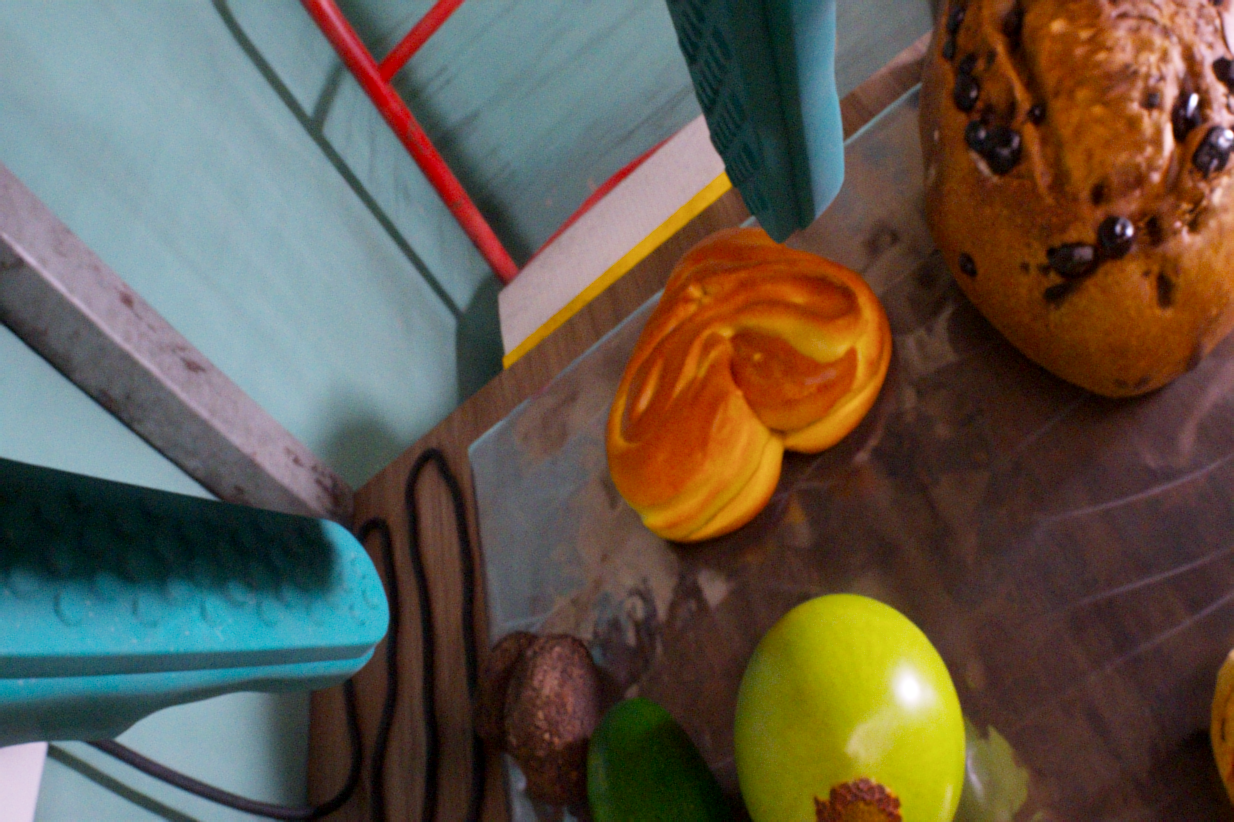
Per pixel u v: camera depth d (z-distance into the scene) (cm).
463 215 83.8
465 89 109.5
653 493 34.1
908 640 22.8
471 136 113.9
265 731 42.1
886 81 44.3
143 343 39.4
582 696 31.1
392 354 77.2
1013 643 27.1
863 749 20.8
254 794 39.4
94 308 36.9
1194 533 25.3
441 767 38.3
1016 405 31.2
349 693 43.5
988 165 28.6
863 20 119.6
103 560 6.6
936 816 21.3
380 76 73.1
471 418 50.4
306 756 44.2
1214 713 21.6
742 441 33.4
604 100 116.3
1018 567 28.2
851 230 40.4
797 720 21.8
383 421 69.9
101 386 38.9
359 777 40.9
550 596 39.7
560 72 111.9
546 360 49.0
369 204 87.3
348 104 93.5
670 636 34.8
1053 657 26.2
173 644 6.9
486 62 108.0
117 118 50.1
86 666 6.1
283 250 65.3
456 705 39.7
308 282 67.2
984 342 33.3
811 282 34.9
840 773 20.8
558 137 117.9
